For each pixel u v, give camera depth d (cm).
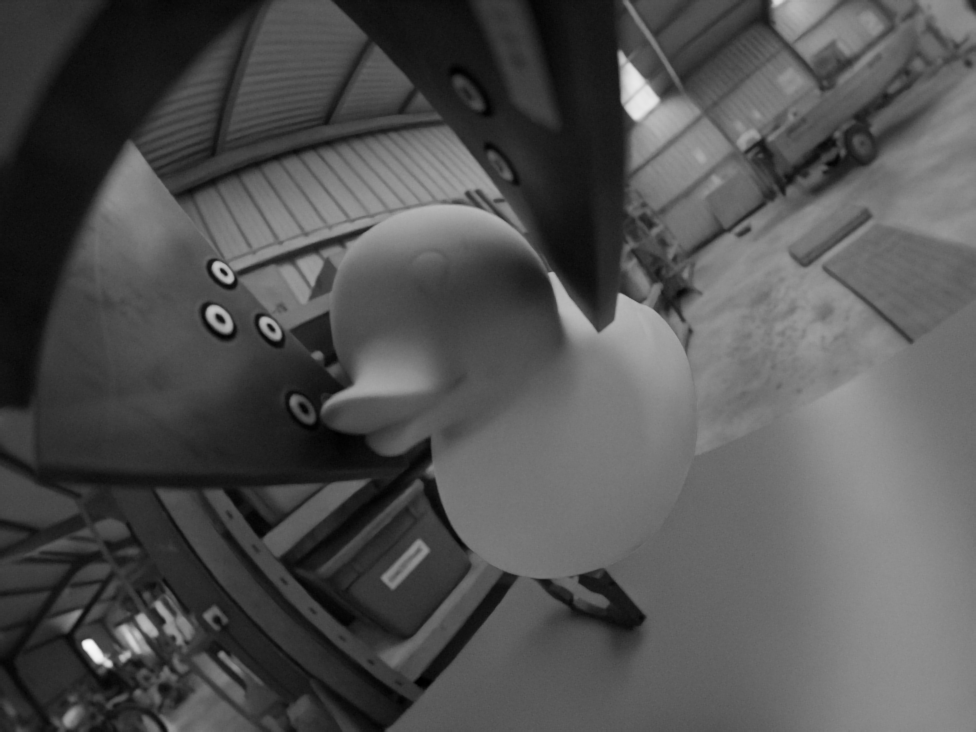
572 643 37.0
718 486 43.1
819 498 25.4
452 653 91.0
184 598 88.8
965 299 43.2
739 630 21.7
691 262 579.8
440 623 85.4
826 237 189.8
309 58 165.1
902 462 16.9
